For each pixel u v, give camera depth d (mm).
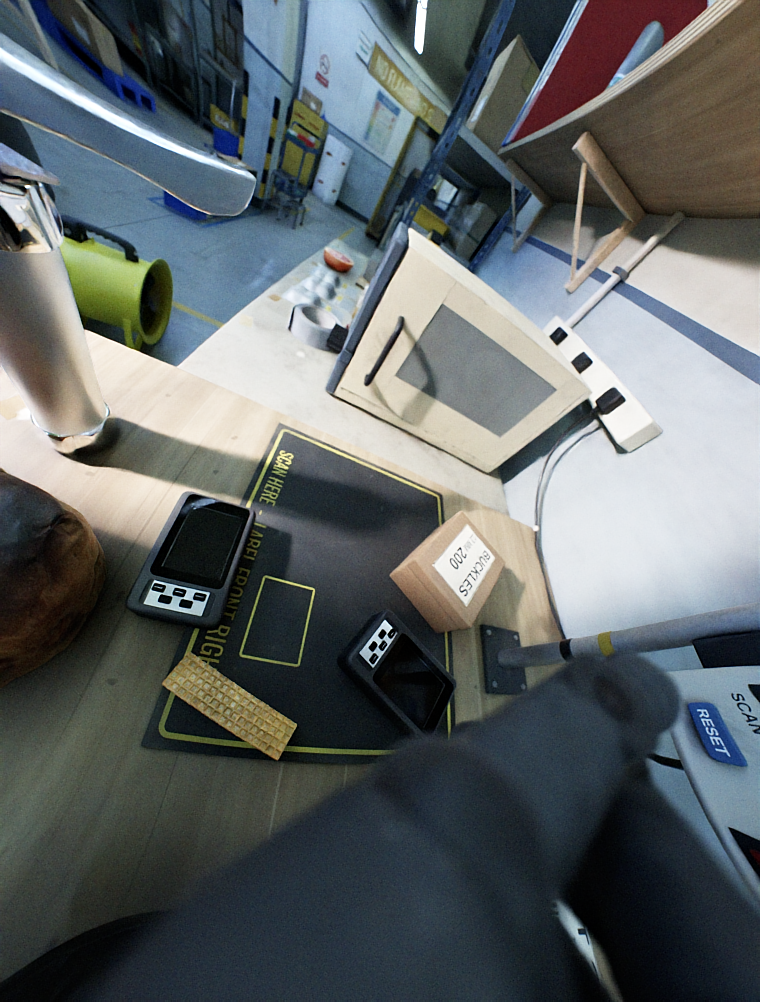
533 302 831
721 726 133
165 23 3765
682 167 372
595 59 627
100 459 230
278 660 221
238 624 220
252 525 249
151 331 1221
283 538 279
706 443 339
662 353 428
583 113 431
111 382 271
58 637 142
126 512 221
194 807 151
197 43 3759
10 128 1195
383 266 345
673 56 295
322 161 4847
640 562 373
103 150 110
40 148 1673
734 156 318
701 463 338
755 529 271
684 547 329
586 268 627
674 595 322
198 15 3921
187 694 164
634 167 439
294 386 487
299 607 252
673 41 304
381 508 365
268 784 176
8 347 138
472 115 1057
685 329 401
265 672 212
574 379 439
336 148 4658
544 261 844
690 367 381
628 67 559
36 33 2291
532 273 888
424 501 413
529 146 656
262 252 2450
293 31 2200
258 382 449
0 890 112
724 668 145
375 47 3938
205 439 294
